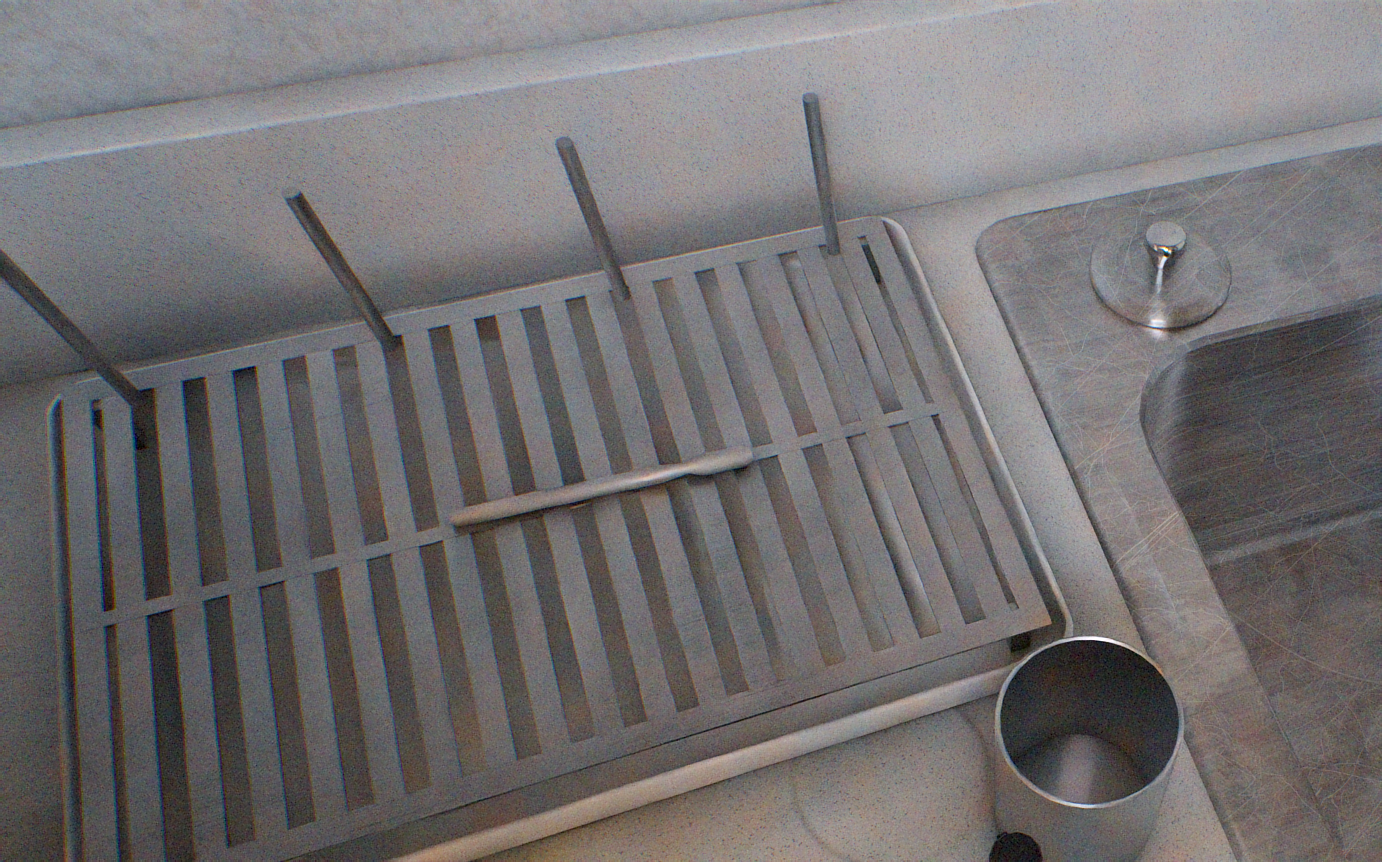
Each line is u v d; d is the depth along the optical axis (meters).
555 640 0.474
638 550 0.495
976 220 0.599
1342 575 0.752
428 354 0.496
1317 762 0.693
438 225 0.512
